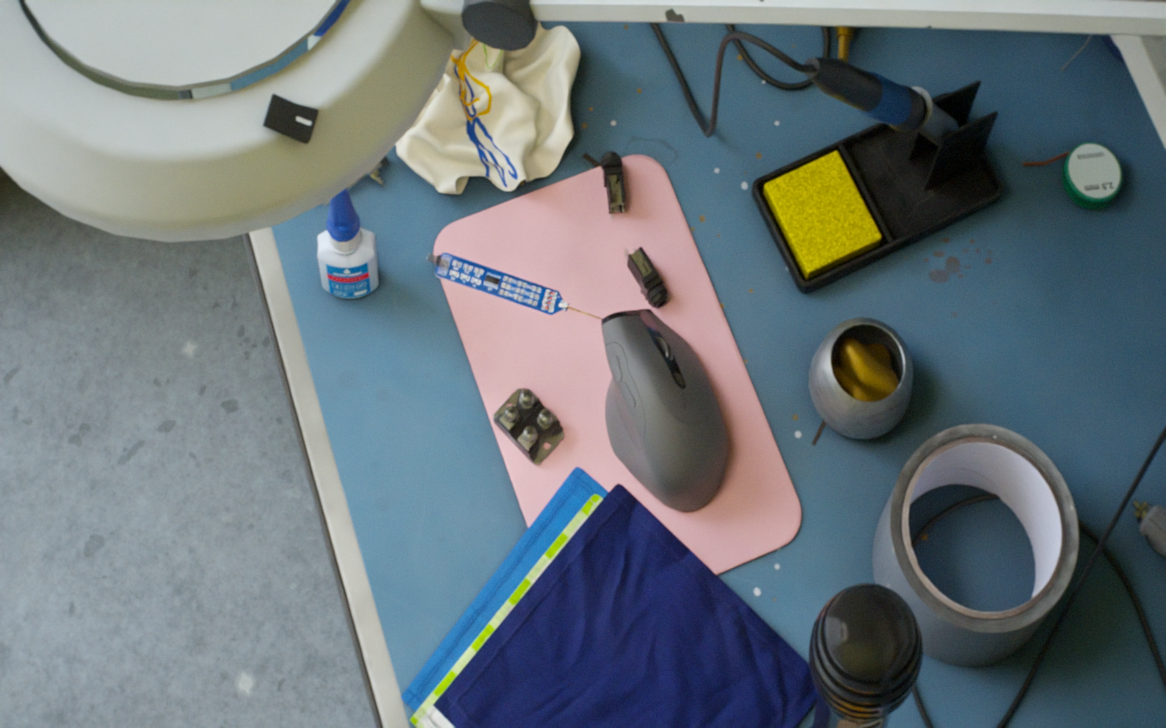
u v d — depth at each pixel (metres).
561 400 1.227
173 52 0.643
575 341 1.242
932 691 1.171
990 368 1.248
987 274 1.272
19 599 2.060
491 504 1.203
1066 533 1.145
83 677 2.032
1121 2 0.578
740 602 1.182
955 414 1.236
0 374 2.151
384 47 0.654
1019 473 1.176
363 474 1.207
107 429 2.133
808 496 1.213
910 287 1.267
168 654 2.045
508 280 1.254
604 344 1.189
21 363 2.157
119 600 2.064
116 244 2.213
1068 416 1.238
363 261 1.209
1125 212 1.293
